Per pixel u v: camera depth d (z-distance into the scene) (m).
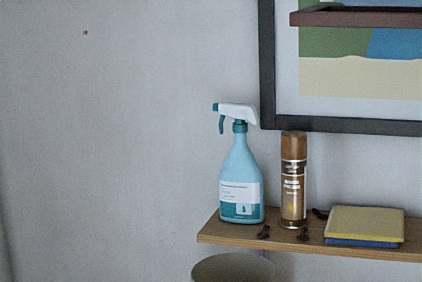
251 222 1.308
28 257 1.686
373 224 1.224
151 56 1.395
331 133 1.317
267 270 1.356
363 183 1.326
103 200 1.548
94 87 1.464
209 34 1.338
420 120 1.237
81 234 1.602
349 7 1.209
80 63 1.457
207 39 1.343
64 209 1.596
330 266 1.406
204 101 1.387
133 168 1.494
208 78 1.368
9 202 1.651
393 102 1.244
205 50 1.351
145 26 1.379
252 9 1.293
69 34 1.444
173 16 1.351
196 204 1.468
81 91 1.478
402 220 1.244
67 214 1.598
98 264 1.613
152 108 1.432
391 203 1.319
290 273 1.444
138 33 1.389
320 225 1.291
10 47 1.507
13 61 1.516
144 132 1.456
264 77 1.305
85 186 1.554
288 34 1.272
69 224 1.605
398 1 1.183
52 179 1.580
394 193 1.310
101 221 1.569
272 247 1.226
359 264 1.383
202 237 1.269
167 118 1.427
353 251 1.174
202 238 1.270
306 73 1.284
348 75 1.257
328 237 1.208
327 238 1.203
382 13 0.938
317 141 1.332
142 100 1.434
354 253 1.175
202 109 1.394
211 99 1.380
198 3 1.325
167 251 1.532
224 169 1.300
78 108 1.494
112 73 1.438
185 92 1.395
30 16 1.464
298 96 1.304
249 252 1.461
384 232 1.183
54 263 1.662
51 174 1.577
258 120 1.270
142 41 1.391
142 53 1.400
